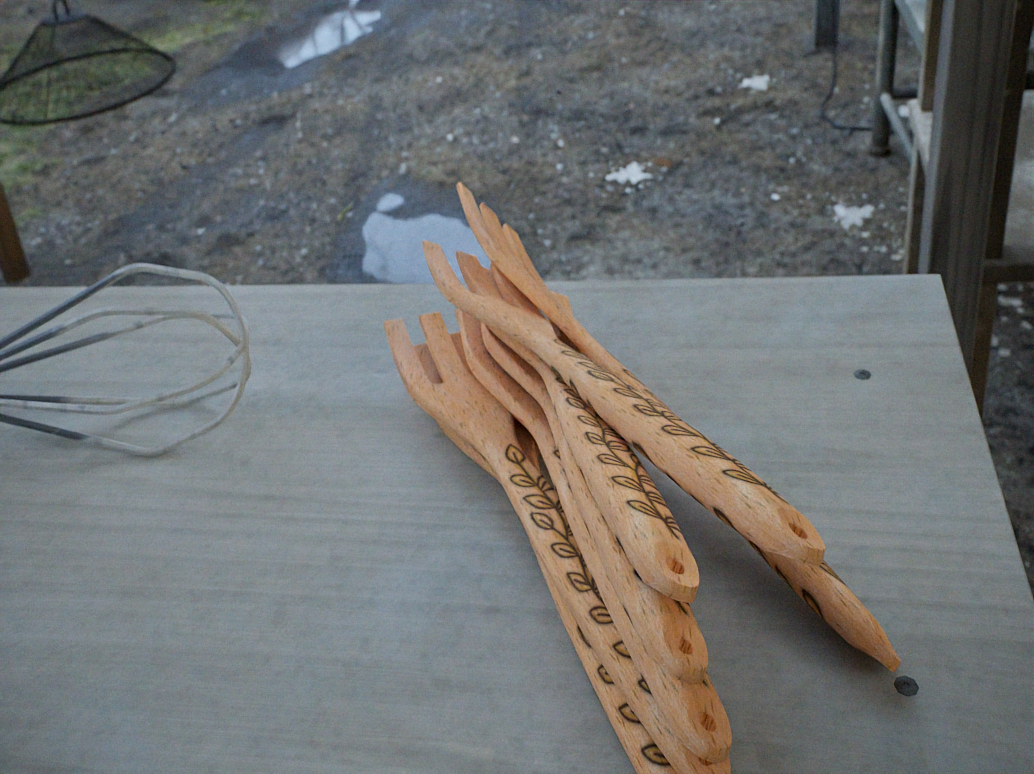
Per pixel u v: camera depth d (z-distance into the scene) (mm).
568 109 3101
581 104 3118
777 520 301
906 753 351
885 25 2450
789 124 2802
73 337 646
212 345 618
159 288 683
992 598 397
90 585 468
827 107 2854
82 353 629
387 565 451
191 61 3934
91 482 527
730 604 410
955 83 1116
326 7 4299
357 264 2499
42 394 598
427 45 3750
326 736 386
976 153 1142
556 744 369
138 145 3306
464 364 548
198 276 530
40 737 405
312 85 3563
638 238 2419
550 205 2615
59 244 2793
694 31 3487
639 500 326
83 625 449
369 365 579
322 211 2760
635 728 352
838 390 507
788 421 493
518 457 459
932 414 484
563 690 387
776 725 365
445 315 610
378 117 3251
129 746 395
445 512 473
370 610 432
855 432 481
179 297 670
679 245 2367
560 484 419
